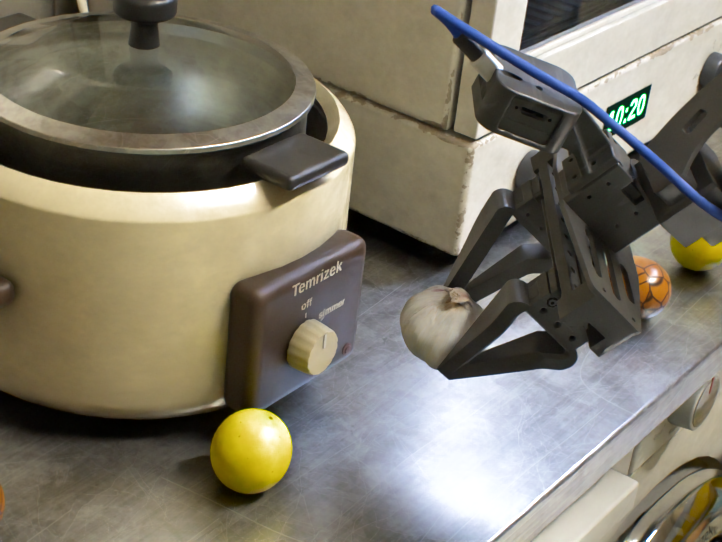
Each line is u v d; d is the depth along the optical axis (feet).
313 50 3.417
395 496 2.667
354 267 2.774
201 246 2.525
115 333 2.578
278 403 2.880
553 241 2.529
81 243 2.491
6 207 2.502
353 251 2.756
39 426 2.737
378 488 2.682
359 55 3.338
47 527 2.497
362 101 3.386
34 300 2.570
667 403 3.102
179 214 2.488
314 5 3.368
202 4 3.584
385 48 3.285
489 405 2.949
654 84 3.923
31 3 3.829
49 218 2.479
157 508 2.570
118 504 2.568
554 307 2.447
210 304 2.594
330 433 2.812
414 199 3.385
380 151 3.398
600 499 3.371
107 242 2.487
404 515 2.623
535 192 2.669
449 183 3.306
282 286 2.609
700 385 3.248
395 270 3.381
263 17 3.477
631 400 3.018
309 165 2.569
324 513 2.605
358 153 3.441
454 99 3.235
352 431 2.825
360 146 3.430
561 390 3.023
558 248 2.504
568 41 3.442
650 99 3.940
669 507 3.878
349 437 2.807
